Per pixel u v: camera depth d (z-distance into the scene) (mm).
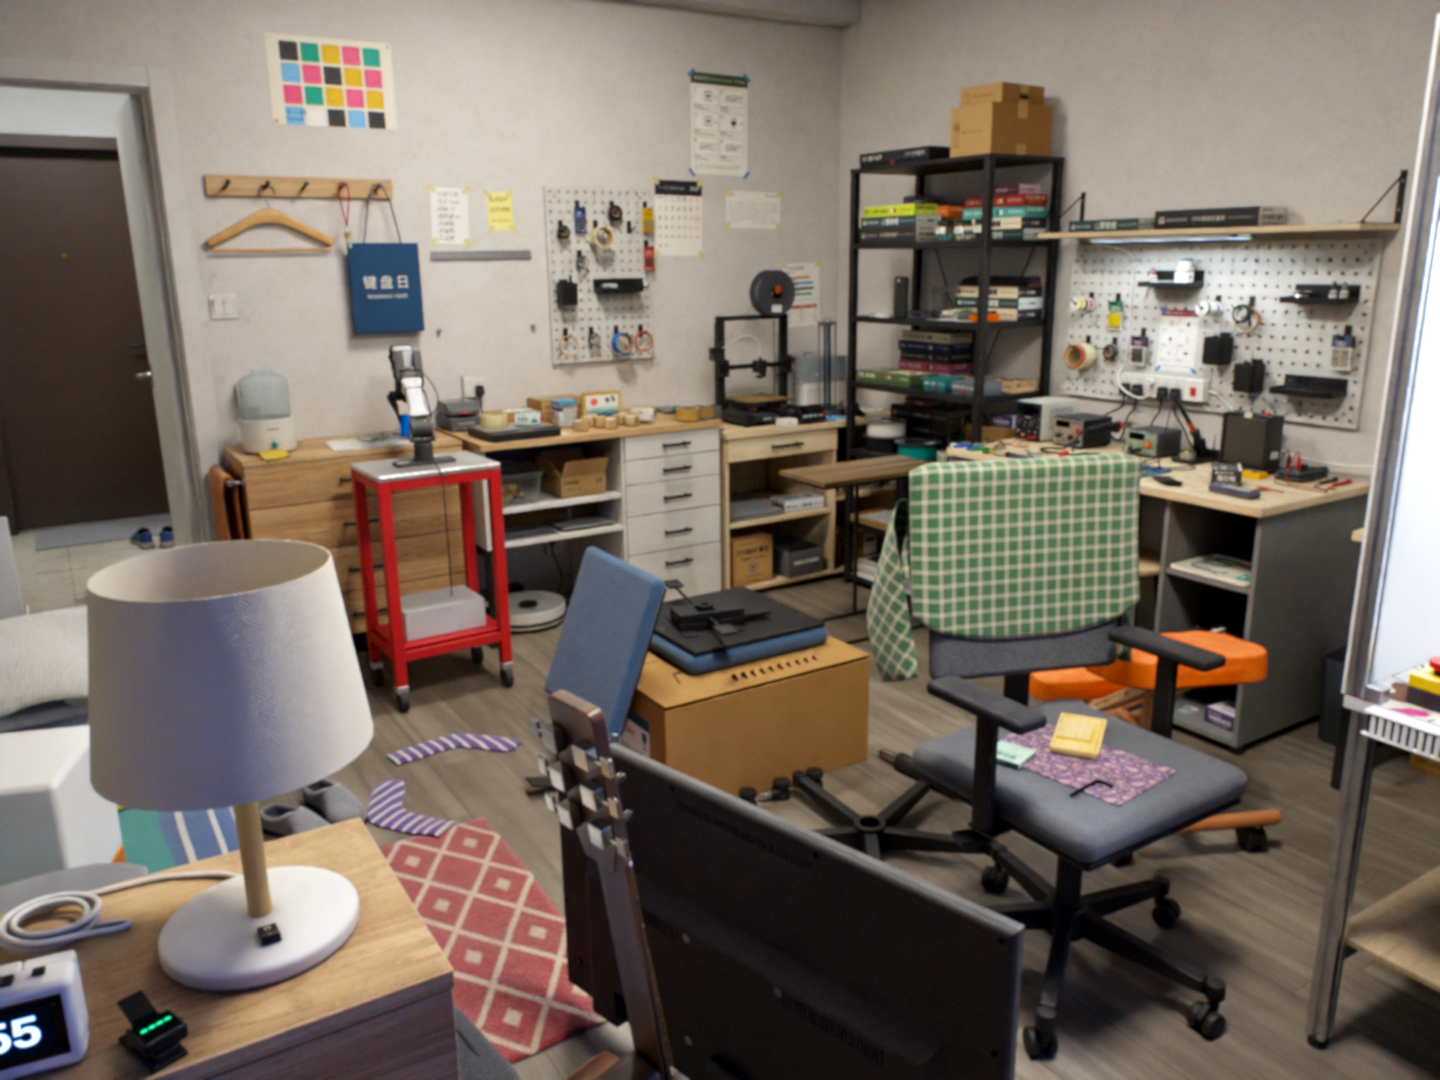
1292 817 2836
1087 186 3998
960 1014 1445
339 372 4128
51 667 2204
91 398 6120
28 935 844
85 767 1620
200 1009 784
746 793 2892
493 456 4506
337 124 3944
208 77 3697
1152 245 3780
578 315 4584
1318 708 3387
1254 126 3434
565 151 4427
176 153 3681
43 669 2194
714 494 4497
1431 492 1875
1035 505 2271
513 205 4357
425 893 2531
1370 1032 2053
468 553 3872
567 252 4499
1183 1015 2104
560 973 2241
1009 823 2020
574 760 964
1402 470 1746
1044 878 2572
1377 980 2199
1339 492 3165
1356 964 2249
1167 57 3653
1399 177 3075
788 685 2965
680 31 4590
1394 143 3096
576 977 2099
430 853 2702
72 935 850
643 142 4603
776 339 5178
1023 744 2195
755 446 4559
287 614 755
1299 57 3286
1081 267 4047
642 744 2902
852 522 4816
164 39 3607
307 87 3866
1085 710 2364
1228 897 2488
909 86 4699
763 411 4768
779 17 4778
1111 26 3817
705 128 4745
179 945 826
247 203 3840
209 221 3788
